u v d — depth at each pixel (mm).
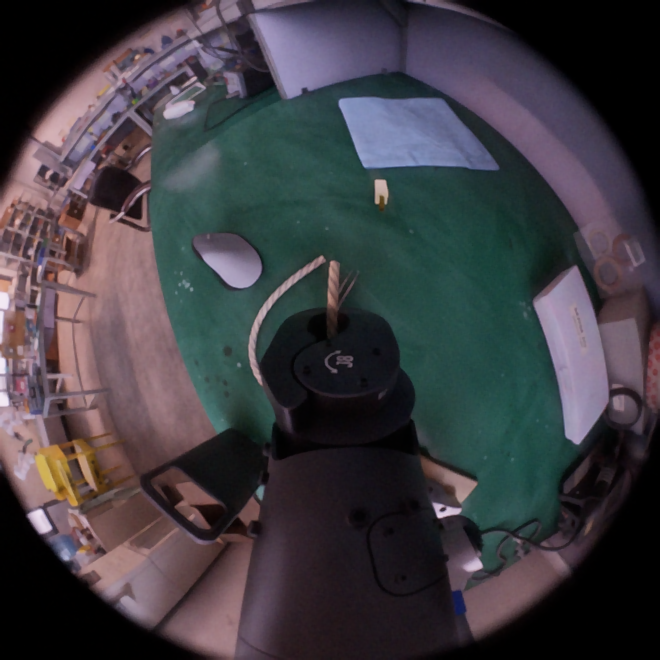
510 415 203
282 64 214
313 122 292
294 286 266
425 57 188
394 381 85
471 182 236
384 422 74
